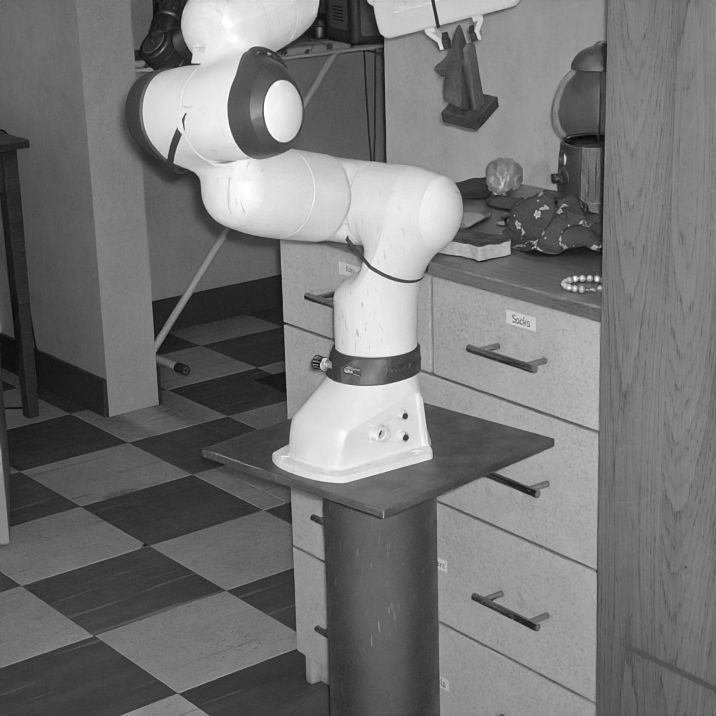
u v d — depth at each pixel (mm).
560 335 2296
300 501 2905
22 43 4417
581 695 2429
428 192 2100
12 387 4738
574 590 2383
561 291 2284
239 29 1898
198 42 1915
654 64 1893
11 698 3025
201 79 1889
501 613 2455
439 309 2492
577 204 2515
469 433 2325
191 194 5187
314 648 2966
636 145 1938
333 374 2214
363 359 2201
